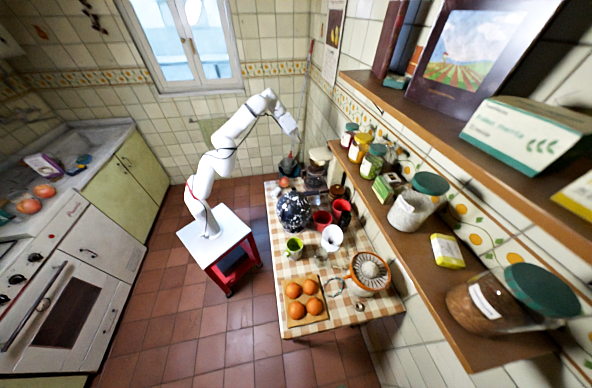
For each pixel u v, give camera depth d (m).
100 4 1.267
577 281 0.328
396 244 0.518
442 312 0.403
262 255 1.768
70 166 1.333
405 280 0.786
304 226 1.083
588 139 0.226
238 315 1.427
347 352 1.272
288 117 0.945
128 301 1.499
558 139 0.235
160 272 1.660
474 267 0.471
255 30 1.510
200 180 0.924
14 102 1.389
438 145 0.343
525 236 0.390
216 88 1.786
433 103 0.434
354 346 1.294
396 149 0.732
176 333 1.351
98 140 1.805
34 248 0.948
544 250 0.365
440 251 0.474
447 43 0.378
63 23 1.297
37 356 0.901
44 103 1.583
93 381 1.180
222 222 1.280
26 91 1.471
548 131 0.242
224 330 1.362
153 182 2.017
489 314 0.322
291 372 1.204
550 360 0.377
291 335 0.740
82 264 1.164
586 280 0.318
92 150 1.788
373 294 0.843
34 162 1.149
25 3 1.207
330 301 0.824
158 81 1.663
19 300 0.866
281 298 0.833
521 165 0.271
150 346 1.300
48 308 0.968
